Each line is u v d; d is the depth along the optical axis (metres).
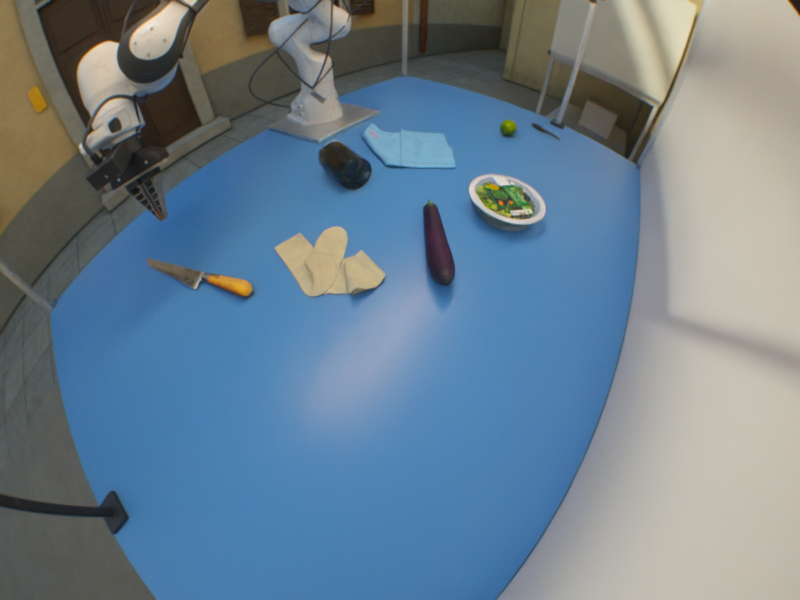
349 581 0.265
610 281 0.501
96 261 0.574
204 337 0.449
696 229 0.292
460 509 0.315
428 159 0.705
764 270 0.121
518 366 0.417
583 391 0.389
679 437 0.174
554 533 0.264
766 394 0.085
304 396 0.400
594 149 0.832
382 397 0.399
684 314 0.265
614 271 0.515
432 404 0.392
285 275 0.514
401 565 0.277
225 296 0.493
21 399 0.946
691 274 0.277
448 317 0.464
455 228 0.571
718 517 0.075
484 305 0.475
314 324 0.461
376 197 0.626
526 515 0.302
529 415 0.377
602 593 0.124
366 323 0.461
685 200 0.356
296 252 0.540
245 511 0.309
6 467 0.625
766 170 0.113
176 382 0.404
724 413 0.128
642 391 0.289
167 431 0.360
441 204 0.611
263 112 2.765
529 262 0.524
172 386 0.400
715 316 0.194
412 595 0.253
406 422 0.380
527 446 0.353
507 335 0.445
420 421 0.380
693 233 0.300
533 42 2.723
